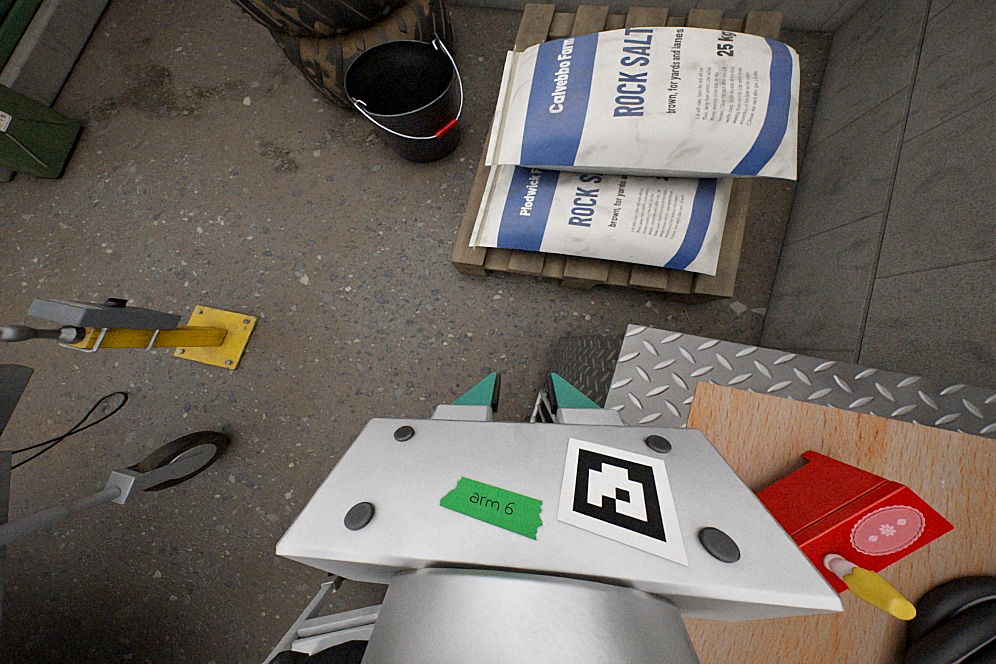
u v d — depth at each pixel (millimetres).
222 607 787
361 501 59
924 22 616
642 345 292
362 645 51
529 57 522
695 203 564
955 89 524
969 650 212
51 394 918
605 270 692
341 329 867
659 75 458
